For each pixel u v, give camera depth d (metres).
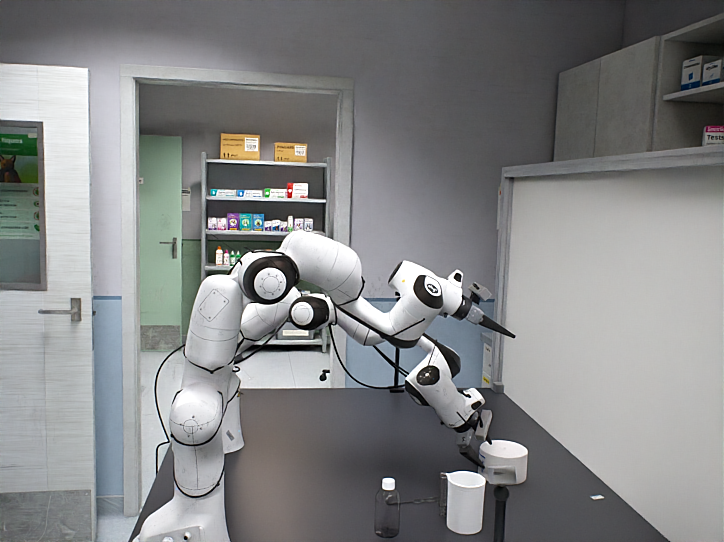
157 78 2.988
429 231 3.276
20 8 2.879
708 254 1.518
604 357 1.989
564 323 2.268
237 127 6.556
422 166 3.231
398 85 3.166
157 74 2.985
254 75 3.049
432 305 1.579
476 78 3.219
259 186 6.658
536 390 2.500
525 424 2.460
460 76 3.206
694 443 1.557
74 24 2.920
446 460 2.101
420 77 3.177
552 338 2.364
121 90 2.971
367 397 2.723
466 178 3.272
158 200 6.272
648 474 1.745
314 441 2.225
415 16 3.139
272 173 6.662
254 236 6.710
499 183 3.300
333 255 1.493
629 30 3.245
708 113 2.512
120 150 3.002
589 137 2.942
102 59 2.954
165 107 6.432
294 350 6.670
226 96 6.505
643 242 1.788
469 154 3.259
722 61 2.225
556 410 2.320
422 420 2.467
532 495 1.873
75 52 2.934
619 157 1.843
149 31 2.970
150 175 6.234
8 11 2.874
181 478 1.478
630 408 1.839
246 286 1.409
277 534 1.616
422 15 3.143
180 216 6.319
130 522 3.160
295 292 2.045
